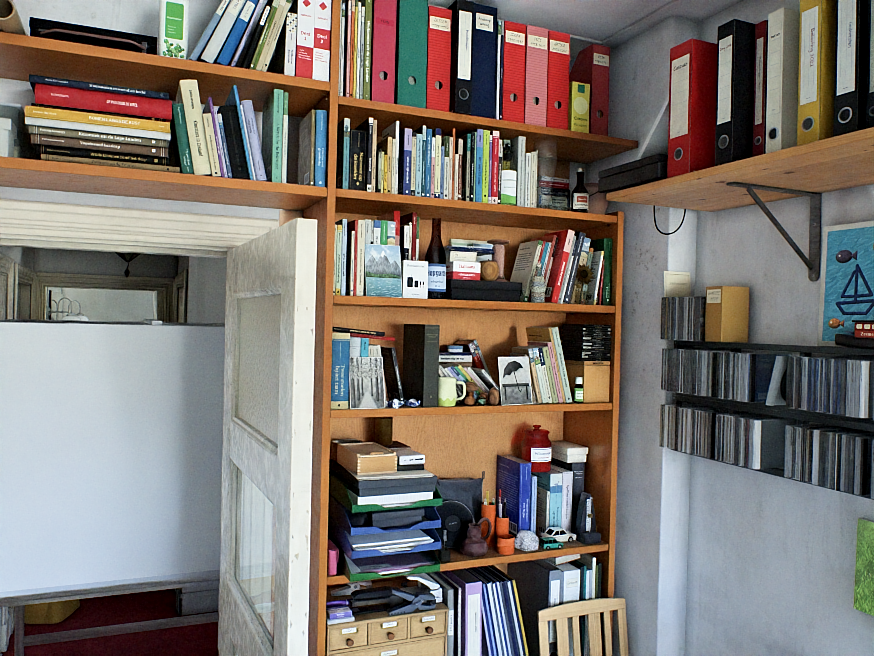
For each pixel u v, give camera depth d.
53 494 2.490
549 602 2.206
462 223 2.364
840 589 1.738
